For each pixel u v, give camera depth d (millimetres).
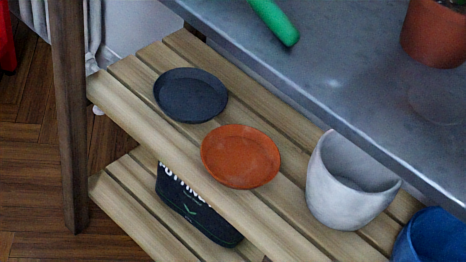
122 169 1424
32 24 1669
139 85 1161
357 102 644
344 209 933
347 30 732
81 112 1147
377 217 1036
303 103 650
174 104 1134
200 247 1314
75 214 1373
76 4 960
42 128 1650
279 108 1183
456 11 659
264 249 958
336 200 928
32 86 1751
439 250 972
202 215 1287
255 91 1206
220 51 1359
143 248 1301
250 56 673
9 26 1649
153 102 1136
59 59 1036
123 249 1435
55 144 1619
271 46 686
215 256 1305
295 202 1028
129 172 1422
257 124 1142
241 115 1151
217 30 692
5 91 1720
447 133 633
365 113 634
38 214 1464
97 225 1469
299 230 998
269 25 687
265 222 988
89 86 1135
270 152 1084
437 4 643
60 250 1408
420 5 668
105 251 1424
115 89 1142
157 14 1458
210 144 1076
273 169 1053
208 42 1373
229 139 1096
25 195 1495
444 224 941
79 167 1262
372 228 1018
